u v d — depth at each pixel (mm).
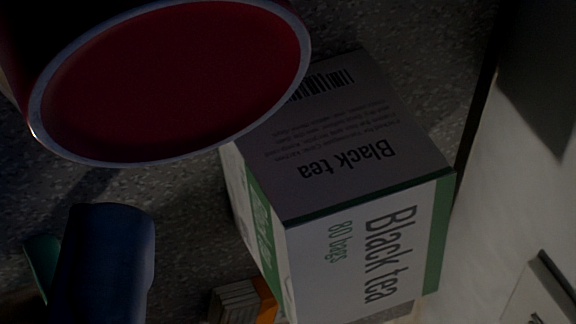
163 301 625
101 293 152
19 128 440
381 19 468
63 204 499
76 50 270
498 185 594
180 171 512
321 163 442
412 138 448
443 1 474
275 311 651
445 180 439
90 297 150
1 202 479
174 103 308
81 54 274
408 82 520
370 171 439
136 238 165
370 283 502
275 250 469
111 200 512
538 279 569
